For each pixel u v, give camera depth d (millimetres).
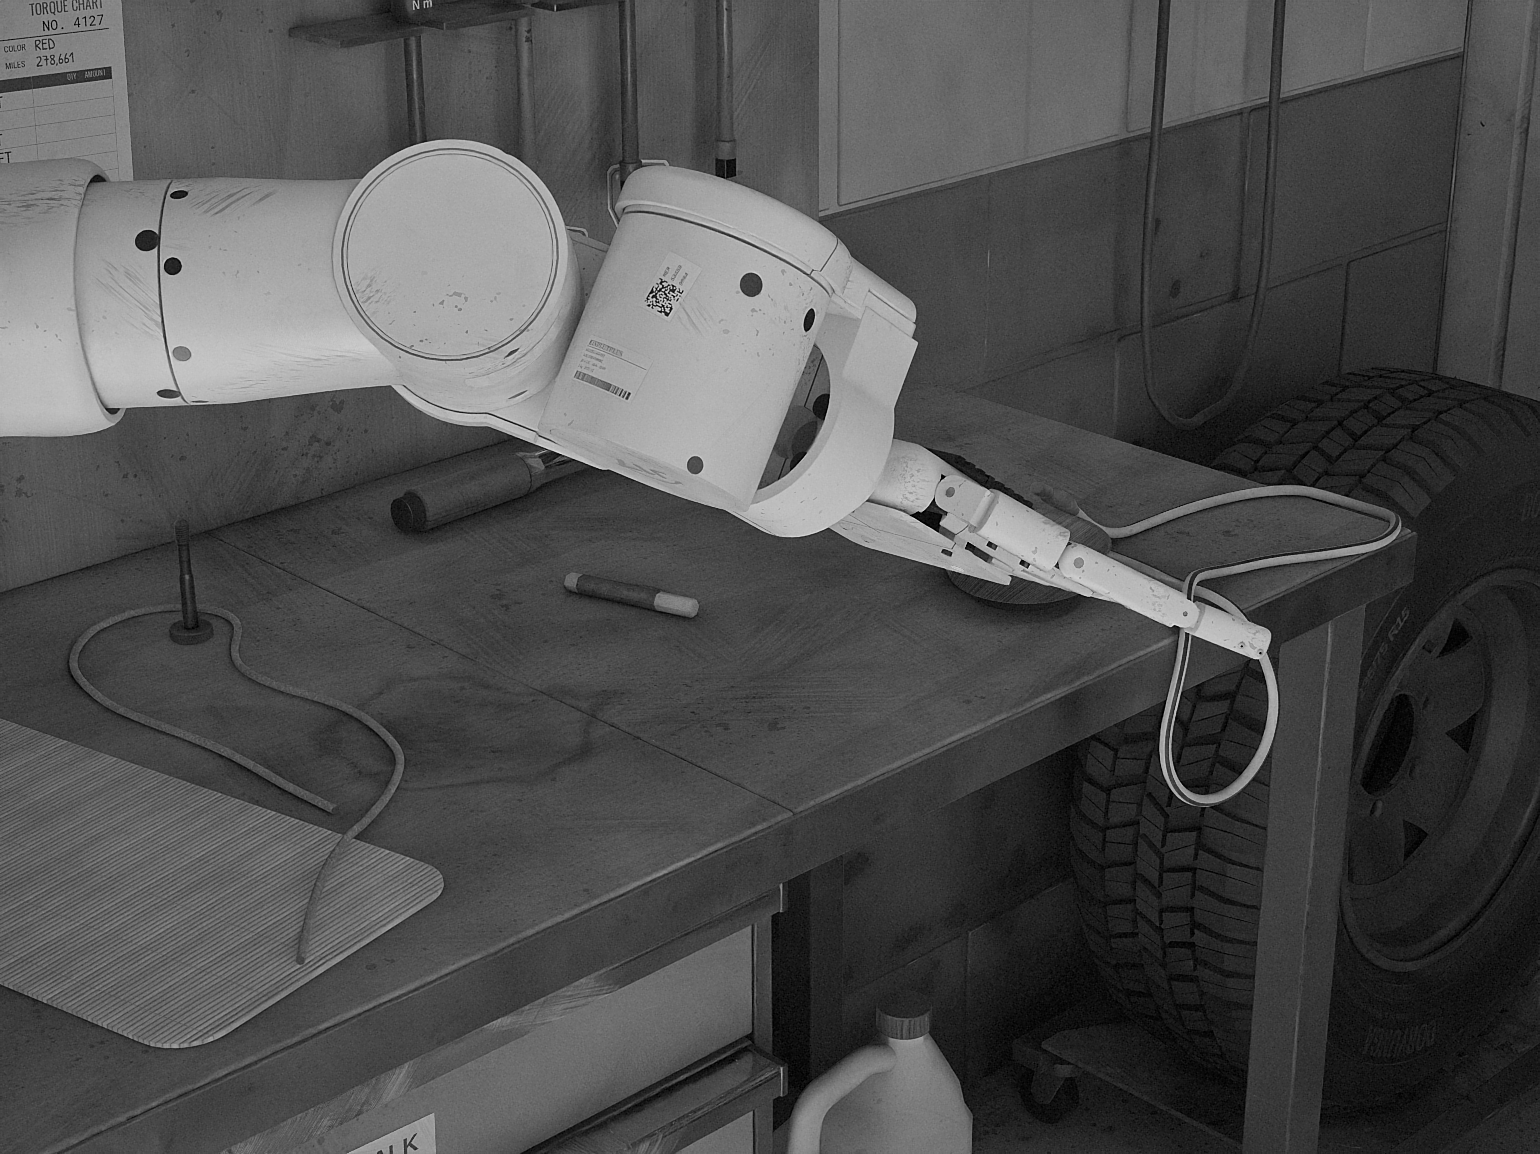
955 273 2460
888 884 2646
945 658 1694
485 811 1502
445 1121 1427
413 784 1534
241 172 1838
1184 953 2435
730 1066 1570
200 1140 1255
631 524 1913
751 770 1549
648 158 2099
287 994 1321
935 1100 2122
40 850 1456
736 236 861
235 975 1334
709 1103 1536
